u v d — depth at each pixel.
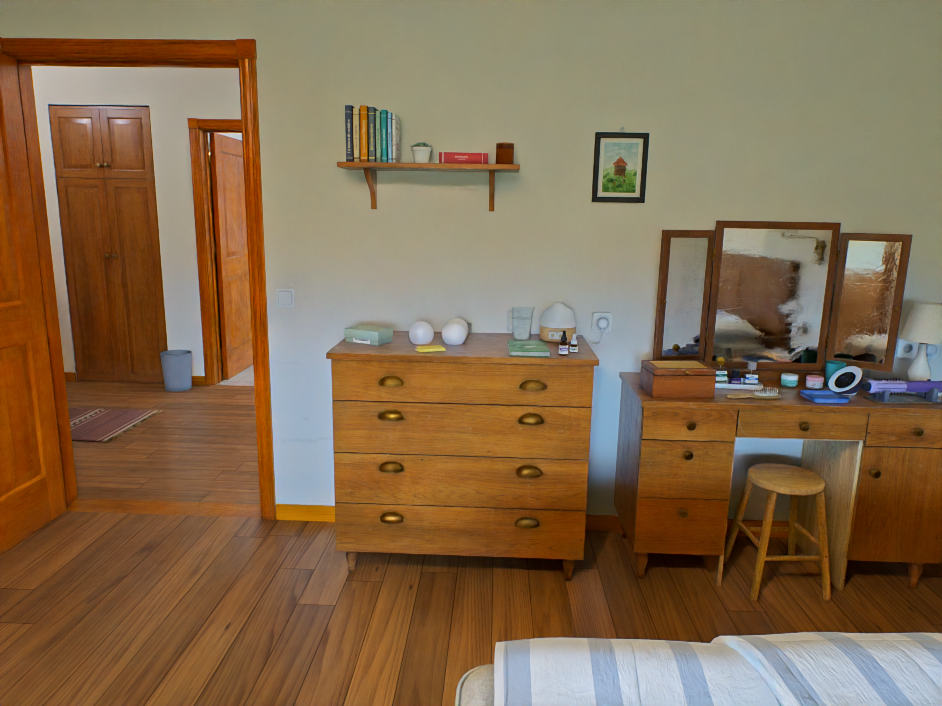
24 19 2.820
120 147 5.315
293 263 2.982
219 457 4.019
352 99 2.831
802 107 2.765
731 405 2.525
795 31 2.708
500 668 1.215
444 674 2.161
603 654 1.232
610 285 2.944
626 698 1.153
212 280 5.571
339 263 2.974
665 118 2.795
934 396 2.563
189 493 3.503
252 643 2.299
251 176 2.895
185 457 4.009
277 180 2.912
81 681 2.099
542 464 2.576
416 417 2.558
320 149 2.878
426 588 2.655
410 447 2.584
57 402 3.225
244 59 2.799
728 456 2.578
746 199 2.847
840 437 2.545
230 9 2.779
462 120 2.830
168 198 5.379
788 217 2.855
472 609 2.519
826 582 2.609
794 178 2.822
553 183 2.867
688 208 2.865
